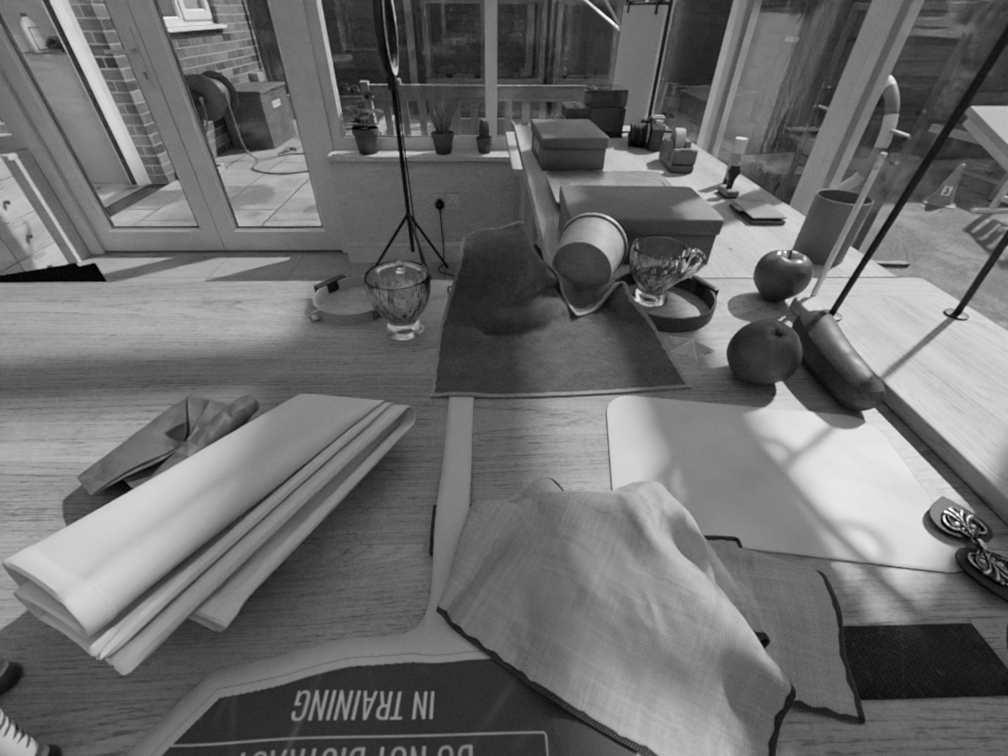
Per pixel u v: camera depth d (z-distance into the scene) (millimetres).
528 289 561
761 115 4595
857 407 441
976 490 376
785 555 334
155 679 270
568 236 602
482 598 301
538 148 1223
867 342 518
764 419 443
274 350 527
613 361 512
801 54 4326
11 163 2378
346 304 609
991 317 2331
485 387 474
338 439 351
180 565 271
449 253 2746
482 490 377
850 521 355
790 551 335
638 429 431
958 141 4669
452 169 2459
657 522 308
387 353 524
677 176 1158
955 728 254
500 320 537
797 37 4196
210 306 602
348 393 470
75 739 247
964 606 307
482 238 529
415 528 349
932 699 265
